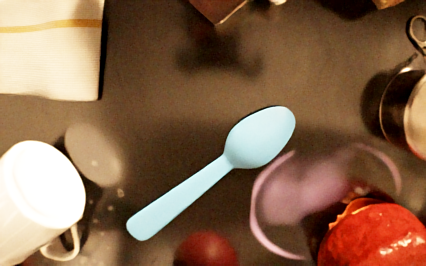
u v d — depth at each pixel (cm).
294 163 18.1
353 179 18.2
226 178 18.6
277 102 17.3
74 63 15.7
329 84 16.8
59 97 16.3
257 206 18.9
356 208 18.6
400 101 14.4
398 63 16.2
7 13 15.9
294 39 16.3
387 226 14.8
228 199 18.9
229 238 19.6
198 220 19.4
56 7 14.5
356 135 17.5
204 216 19.3
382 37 15.9
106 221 19.8
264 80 17.0
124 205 19.4
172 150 18.3
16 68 16.9
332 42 16.2
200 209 19.2
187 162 18.4
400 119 14.4
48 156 16.9
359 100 17.0
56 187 16.0
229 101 17.4
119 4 16.2
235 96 17.3
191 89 17.3
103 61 17.1
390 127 15.8
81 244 20.6
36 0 15.4
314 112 17.3
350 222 16.9
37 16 15.6
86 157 18.7
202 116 17.7
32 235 13.3
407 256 13.0
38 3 15.4
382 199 18.5
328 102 17.1
